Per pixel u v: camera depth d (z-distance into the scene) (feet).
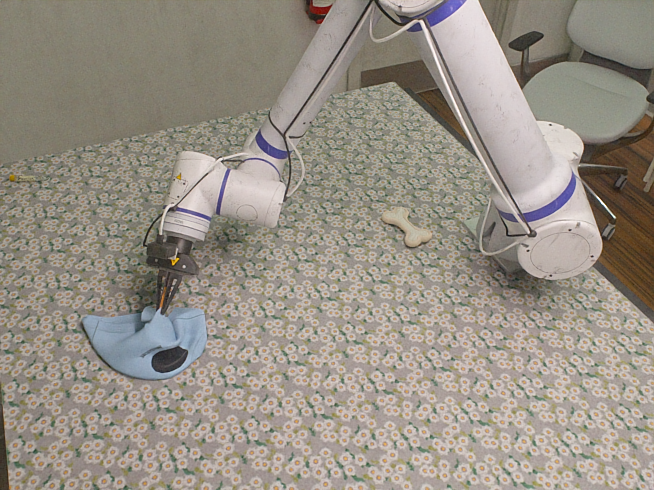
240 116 6.232
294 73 3.903
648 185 9.639
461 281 4.603
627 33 8.283
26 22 7.957
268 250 4.794
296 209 5.171
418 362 4.046
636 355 4.137
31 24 7.997
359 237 4.934
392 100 6.550
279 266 4.668
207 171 3.915
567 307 4.439
